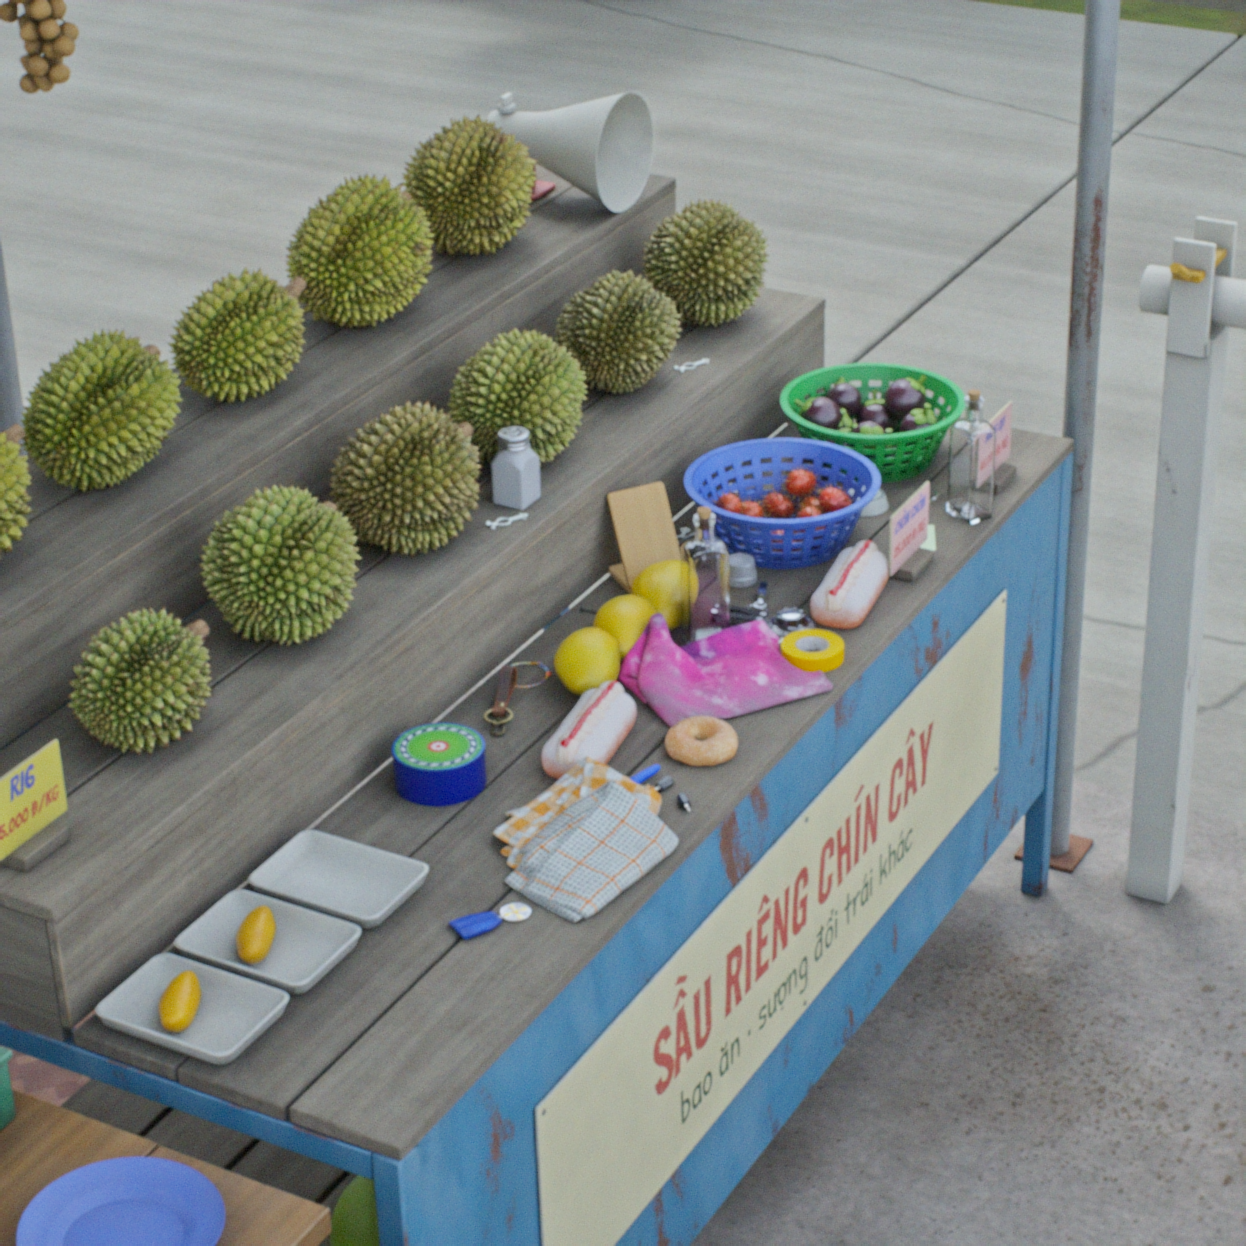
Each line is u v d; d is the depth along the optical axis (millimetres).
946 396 3968
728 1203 3736
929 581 3635
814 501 3749
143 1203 2565
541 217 4015
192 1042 2783
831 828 3477
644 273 4010
